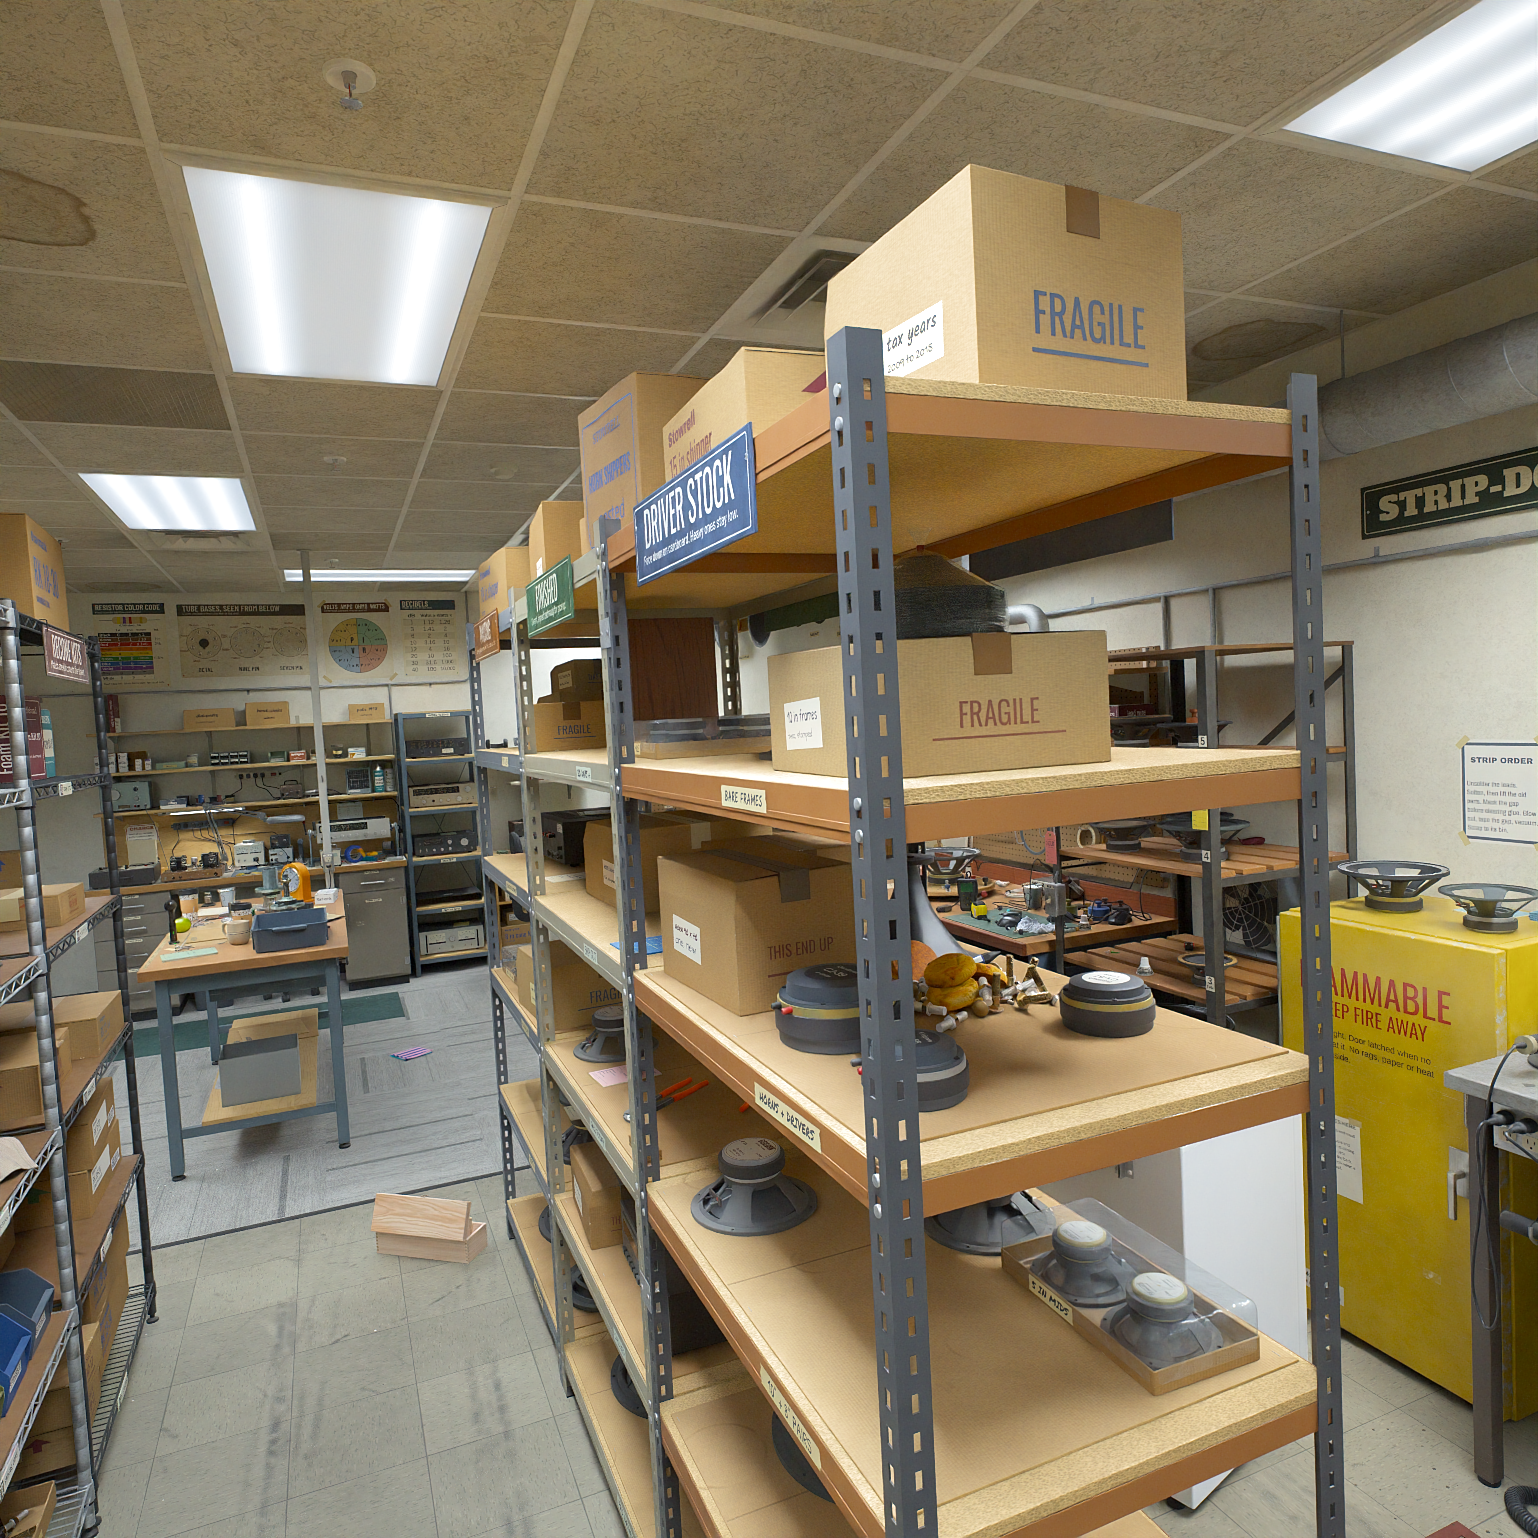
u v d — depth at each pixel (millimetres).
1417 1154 2527
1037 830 4550
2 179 1845
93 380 2900
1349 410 2761
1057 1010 1445
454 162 1880
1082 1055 1260
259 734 7346
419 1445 2543
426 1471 2452
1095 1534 1512
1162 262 1179
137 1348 3014
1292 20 1600
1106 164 2009
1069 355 1120
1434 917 2670
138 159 1813
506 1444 2530
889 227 2227
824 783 1092
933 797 989
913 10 1531
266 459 3817
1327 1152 1205
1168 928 3799
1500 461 2693
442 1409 2672
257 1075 4373
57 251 2128
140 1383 2848
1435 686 2905
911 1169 987
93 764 6962
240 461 3829
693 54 1606
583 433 2045
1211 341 3062
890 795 966
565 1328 2724
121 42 1507
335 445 3679
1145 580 3888
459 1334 2998
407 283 2361
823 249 2391
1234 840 3504
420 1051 5604
